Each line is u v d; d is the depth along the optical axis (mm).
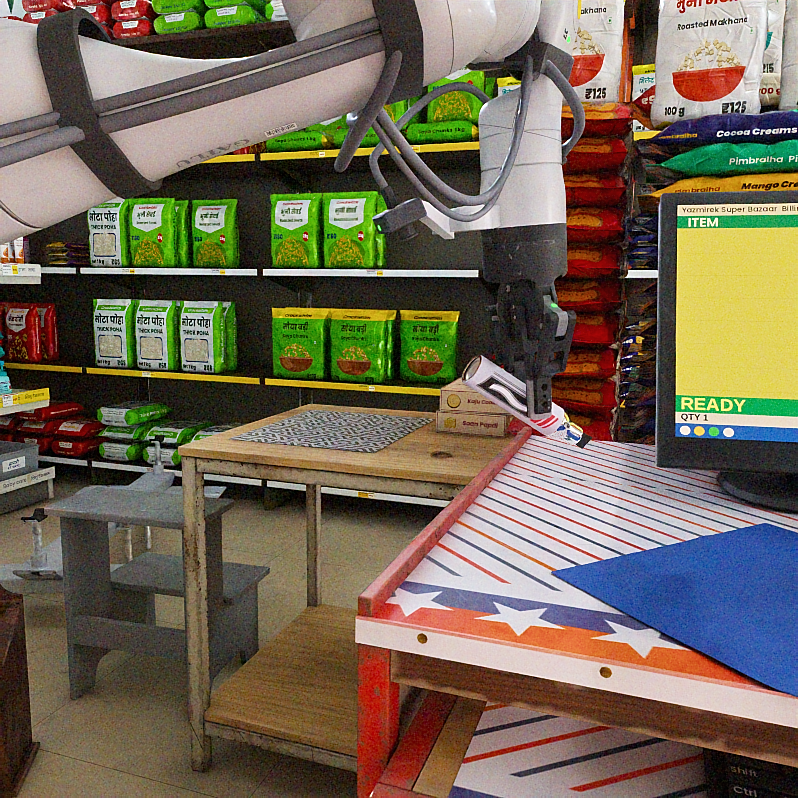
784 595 552
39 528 2109
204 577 1491
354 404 3531
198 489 1451
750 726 434
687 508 771
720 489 846
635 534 687
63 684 1876
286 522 3157
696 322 812
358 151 2903
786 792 460
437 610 520
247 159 3072
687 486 857
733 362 796
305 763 1575
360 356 3059
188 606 1489
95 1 3238
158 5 3130
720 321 807
